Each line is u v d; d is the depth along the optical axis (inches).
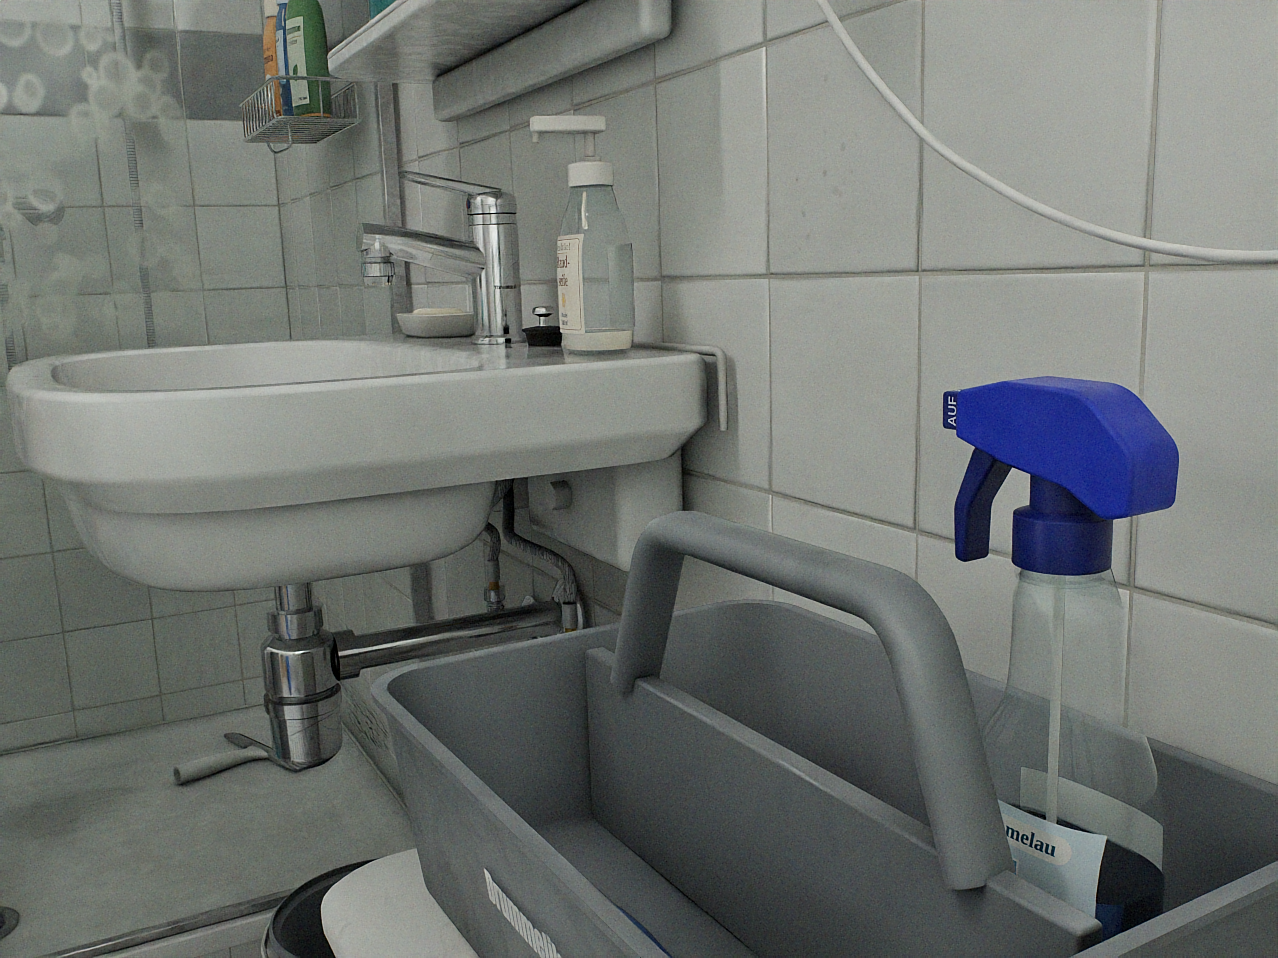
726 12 31.06
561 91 40.60
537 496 40.01
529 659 25.01
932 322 25.45
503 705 24.75
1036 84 22.15
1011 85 22.70
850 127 27.11
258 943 59.54
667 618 22.86
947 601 26.07
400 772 22.64
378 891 23.63
